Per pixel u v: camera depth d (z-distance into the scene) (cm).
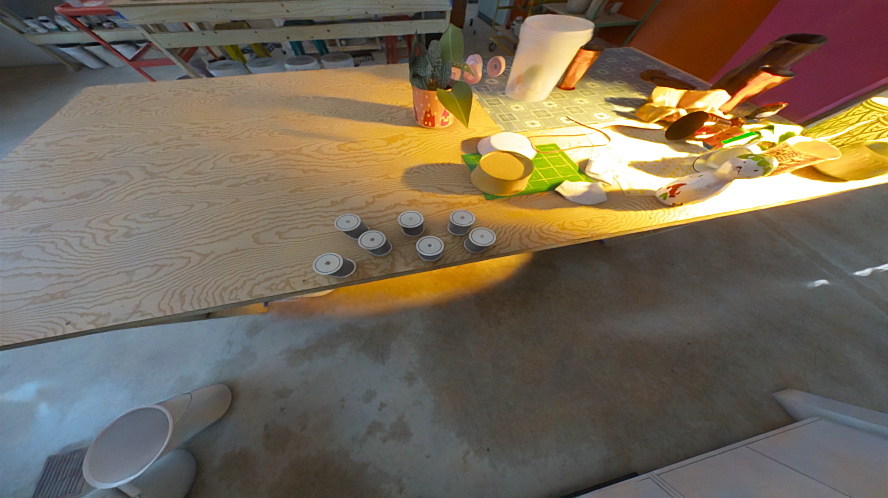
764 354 104.7
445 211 44.1
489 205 45.1
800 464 69.2
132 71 265.6
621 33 193.5
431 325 110.5
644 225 42.6
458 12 326.5
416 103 53.8
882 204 158.0
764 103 133.1
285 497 78.5
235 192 46.4
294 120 61.6
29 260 37.5
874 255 134.9
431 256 33.8
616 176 50.0
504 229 41.8
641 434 88.6
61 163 50.9
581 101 68.6
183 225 41.7
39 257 37.8
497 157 45.5
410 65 47.5
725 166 34.5
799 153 42.3
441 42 43.2
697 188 38.8
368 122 61.3
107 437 70.8
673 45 164.0
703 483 69.4
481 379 98.3
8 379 96.8
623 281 124.2
